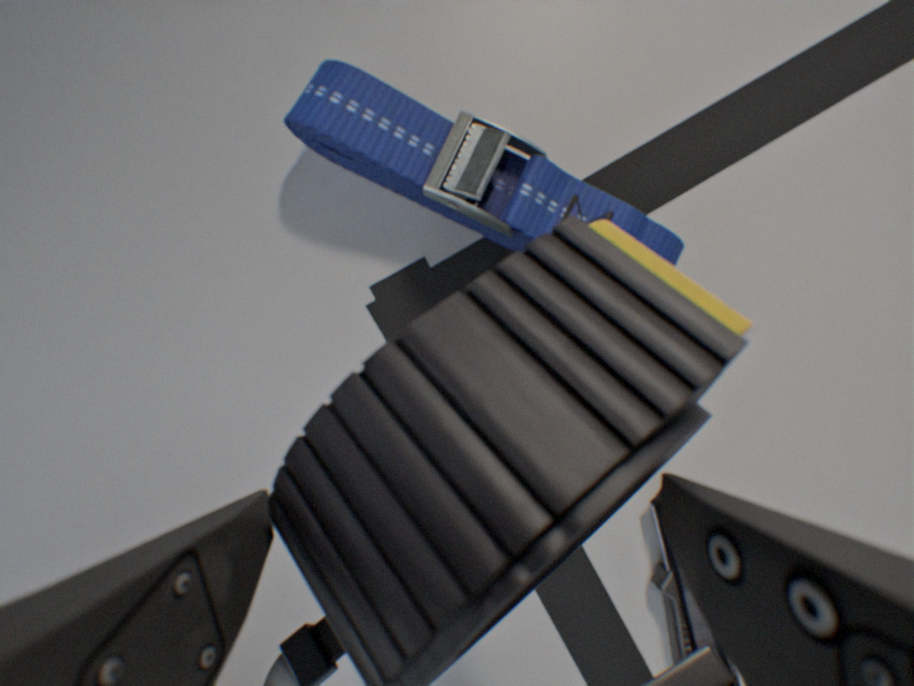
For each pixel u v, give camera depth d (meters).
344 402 0.076
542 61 0.275
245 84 0.272
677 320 0.075
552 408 0.069
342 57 0.273
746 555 0.068
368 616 0.070
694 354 0.072
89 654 0.054
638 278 0.079
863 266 0.278
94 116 0.271
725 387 0.277
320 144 0.250
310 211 0.273
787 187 0.277
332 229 0.273
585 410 0.070
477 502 0.064
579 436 0.067
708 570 0.076
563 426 0.068
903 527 0.279
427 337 0.077
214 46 0.272
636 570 0.277
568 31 0.275
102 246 0.271
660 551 0.277
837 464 0.278
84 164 0.271
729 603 0.072
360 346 0.273
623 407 0.068
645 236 0.243
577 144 0.275
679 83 0.276
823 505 0.278
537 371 0.072
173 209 0.271
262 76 0.272
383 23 0.273
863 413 0.278
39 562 0.271
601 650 0.276
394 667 0.067
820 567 0.056
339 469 0.074
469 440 0.068
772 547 0.063
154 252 0.271
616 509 0.121
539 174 0.232
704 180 0.276
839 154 0.278
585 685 0.276
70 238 0.271
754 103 0.276
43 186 0.270
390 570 0.068
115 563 0.064
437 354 0.075
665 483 0.090
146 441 0.272
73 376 0.271
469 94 0.274
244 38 0.272
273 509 0.087
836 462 0.278
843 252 0.278
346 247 0.273
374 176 0.259
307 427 0.078
